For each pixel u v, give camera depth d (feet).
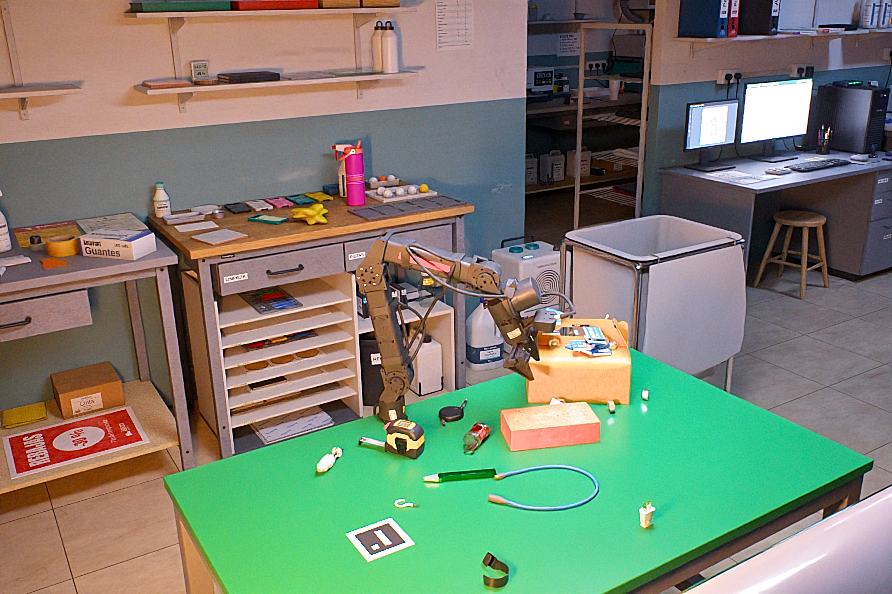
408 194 11.943
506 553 4.771
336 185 12.428
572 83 25.468
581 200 24.178
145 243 9.109
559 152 23.818
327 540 4.914
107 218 10.741
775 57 16.972
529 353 5.884
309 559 4.749
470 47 13.127
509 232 14.587
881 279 17.039
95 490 10.067
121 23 10.393
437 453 5.841
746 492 5.319
